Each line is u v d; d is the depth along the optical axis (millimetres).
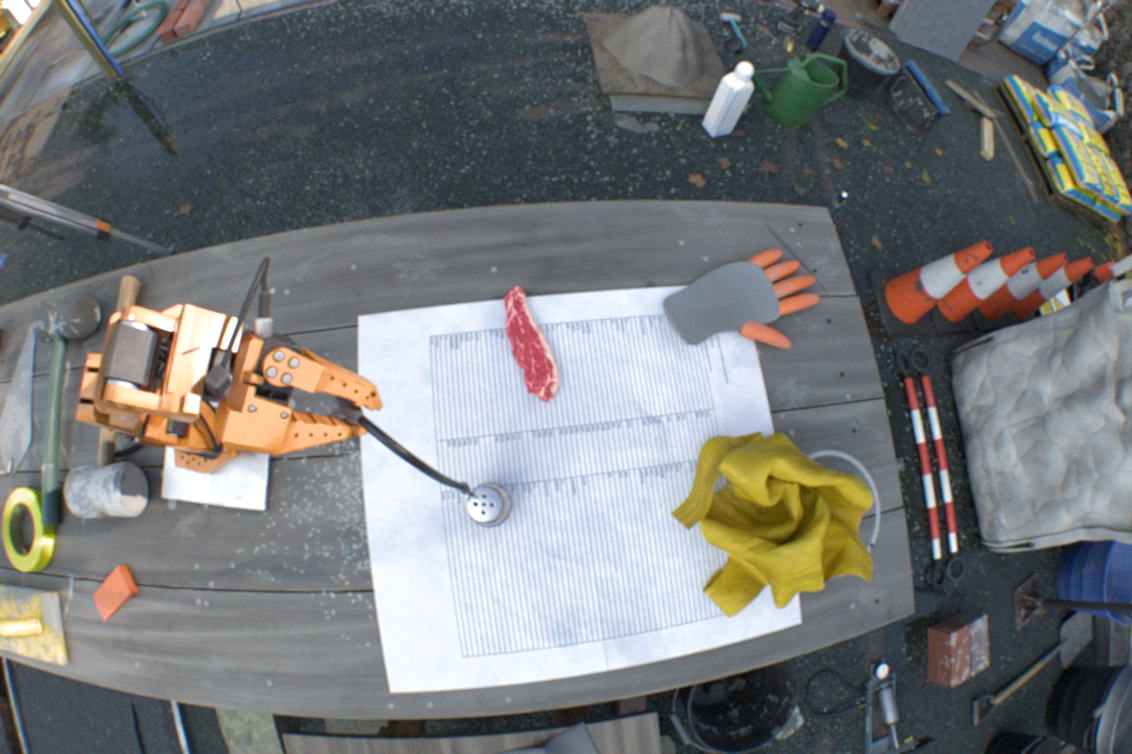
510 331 559
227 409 227
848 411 594
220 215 1496
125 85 1631
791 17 1997
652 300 600
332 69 1715
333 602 474
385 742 570
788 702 1072
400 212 1563
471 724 1198
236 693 427
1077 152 1818
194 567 459
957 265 1332
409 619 480
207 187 1520
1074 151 1827
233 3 1784
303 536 488
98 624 413
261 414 242
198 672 426
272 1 1795
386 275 574
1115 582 1321
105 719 1010
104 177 1488
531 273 593
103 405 185
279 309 549
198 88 1646
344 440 520
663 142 1752
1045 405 1166
